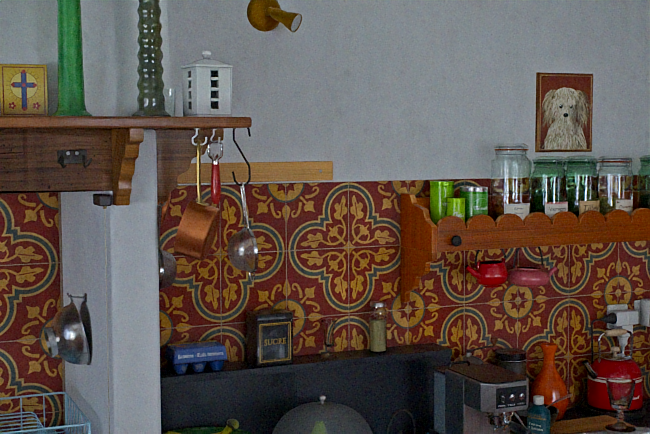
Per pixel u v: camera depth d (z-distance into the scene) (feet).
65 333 7.994
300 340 10.120
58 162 7.096
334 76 10.119
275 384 9.652
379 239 10.391
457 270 10.777
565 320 11.366
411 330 10.607
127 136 6.803
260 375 9.586
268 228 9.909
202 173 9.584
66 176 7.144
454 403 9.423
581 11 11.225
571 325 11.404
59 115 6.839
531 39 10.995
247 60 9.754
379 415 10.112
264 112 9.855
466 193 10.245
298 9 9.924
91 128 7.085
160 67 7.053
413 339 10.623
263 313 9.666
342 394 9.937
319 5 10.007
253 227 9.847
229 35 9.667
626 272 11.658
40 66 6.926
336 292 10.240
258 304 9.920
